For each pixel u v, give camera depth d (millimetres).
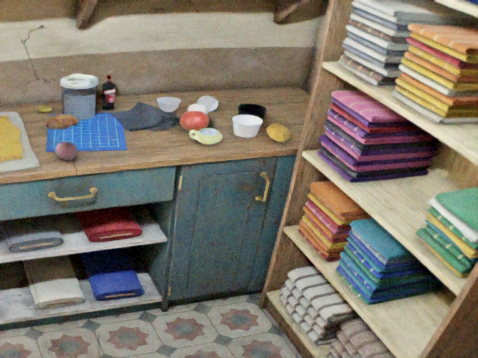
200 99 2159
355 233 1779
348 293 1847
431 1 1559
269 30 2223
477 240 1321
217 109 2185
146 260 2451
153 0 2004
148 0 1998
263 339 2299
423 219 1614
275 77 2391
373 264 1721
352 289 1845
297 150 1967
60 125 1944
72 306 2274
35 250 2030
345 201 1876
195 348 2242
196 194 1993
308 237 2030
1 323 2189
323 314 2042
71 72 2122
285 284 2281
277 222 2199
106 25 2026
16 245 1991
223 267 2281
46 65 2071
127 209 2197
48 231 2044
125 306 2318
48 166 1772
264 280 2416
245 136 1998
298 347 2241
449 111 1322
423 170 1811
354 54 1585
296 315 2213
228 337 2300
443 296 1852
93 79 1996
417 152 1744
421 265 1727
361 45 1537
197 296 2430
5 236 2023
